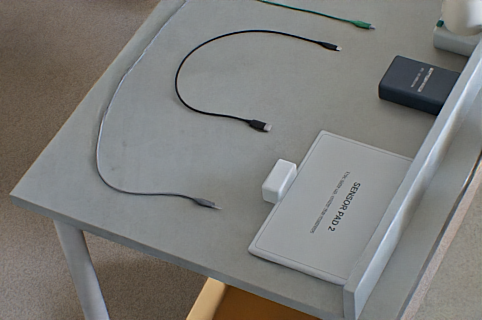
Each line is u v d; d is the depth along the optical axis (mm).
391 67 2022
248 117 2023
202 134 2008
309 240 1842
